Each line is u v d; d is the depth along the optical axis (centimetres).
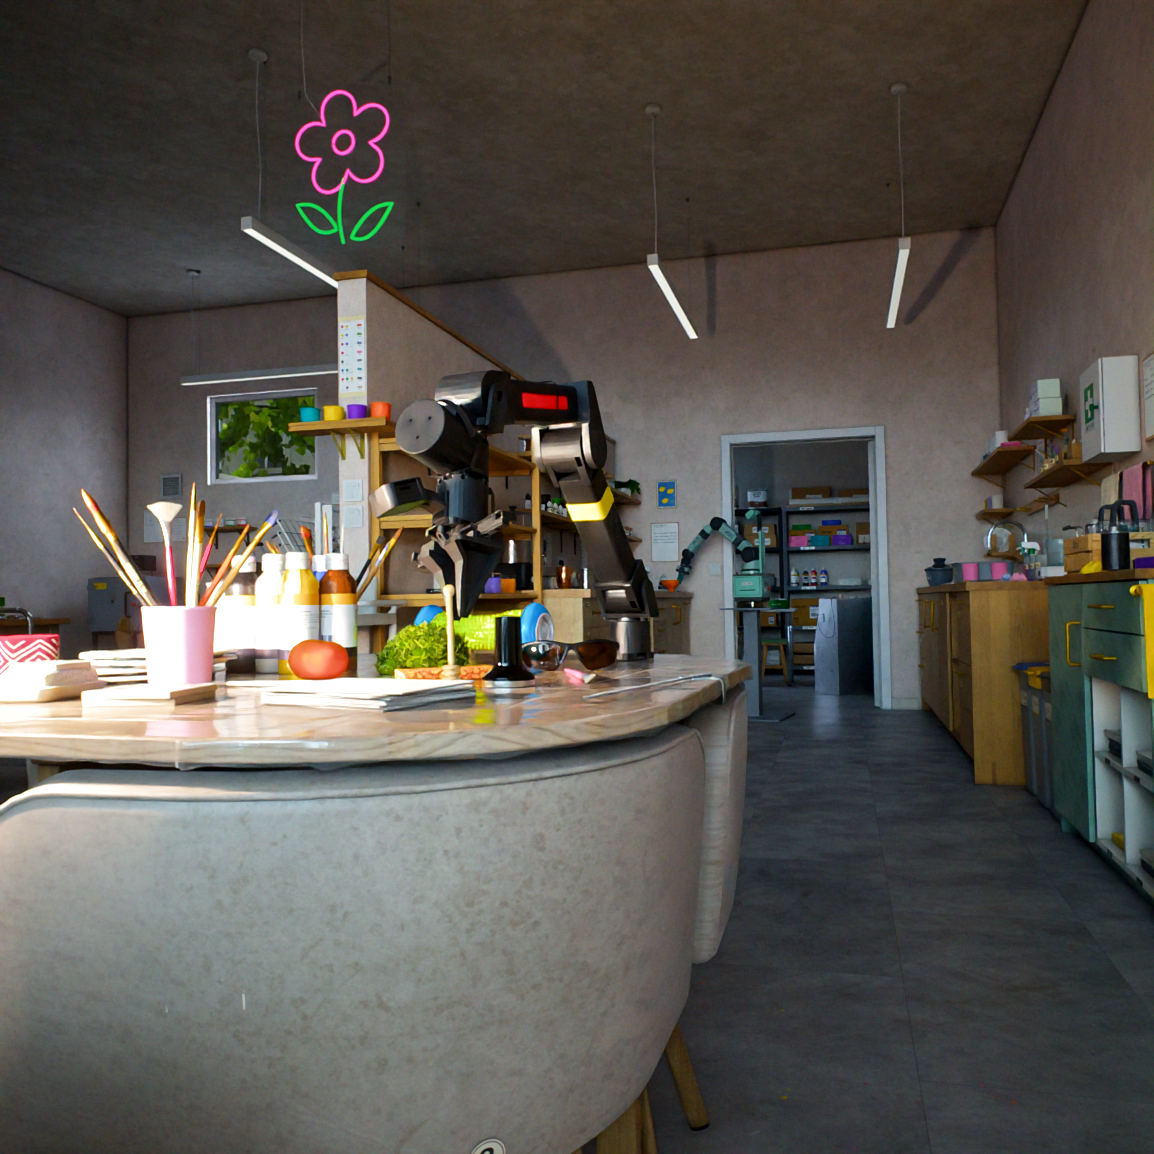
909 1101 159.7
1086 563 308.4
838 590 1086.9
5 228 678.3
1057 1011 193.1
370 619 336.0
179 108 519.6
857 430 722.4
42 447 789.7
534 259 757.4
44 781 72.8
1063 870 291.4
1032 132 562.9
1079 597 296.6
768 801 397.7
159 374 877.7
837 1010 195.3
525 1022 71.4
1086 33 443.9
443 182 616.3
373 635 366.4
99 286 803.3
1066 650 298.5
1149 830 260.9
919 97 521.2
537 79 496.8
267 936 65.8
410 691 83.7
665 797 84.4
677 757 88.5
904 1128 151.6
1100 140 425.2
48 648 122.4
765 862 305.8
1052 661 337.0
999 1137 148.6
